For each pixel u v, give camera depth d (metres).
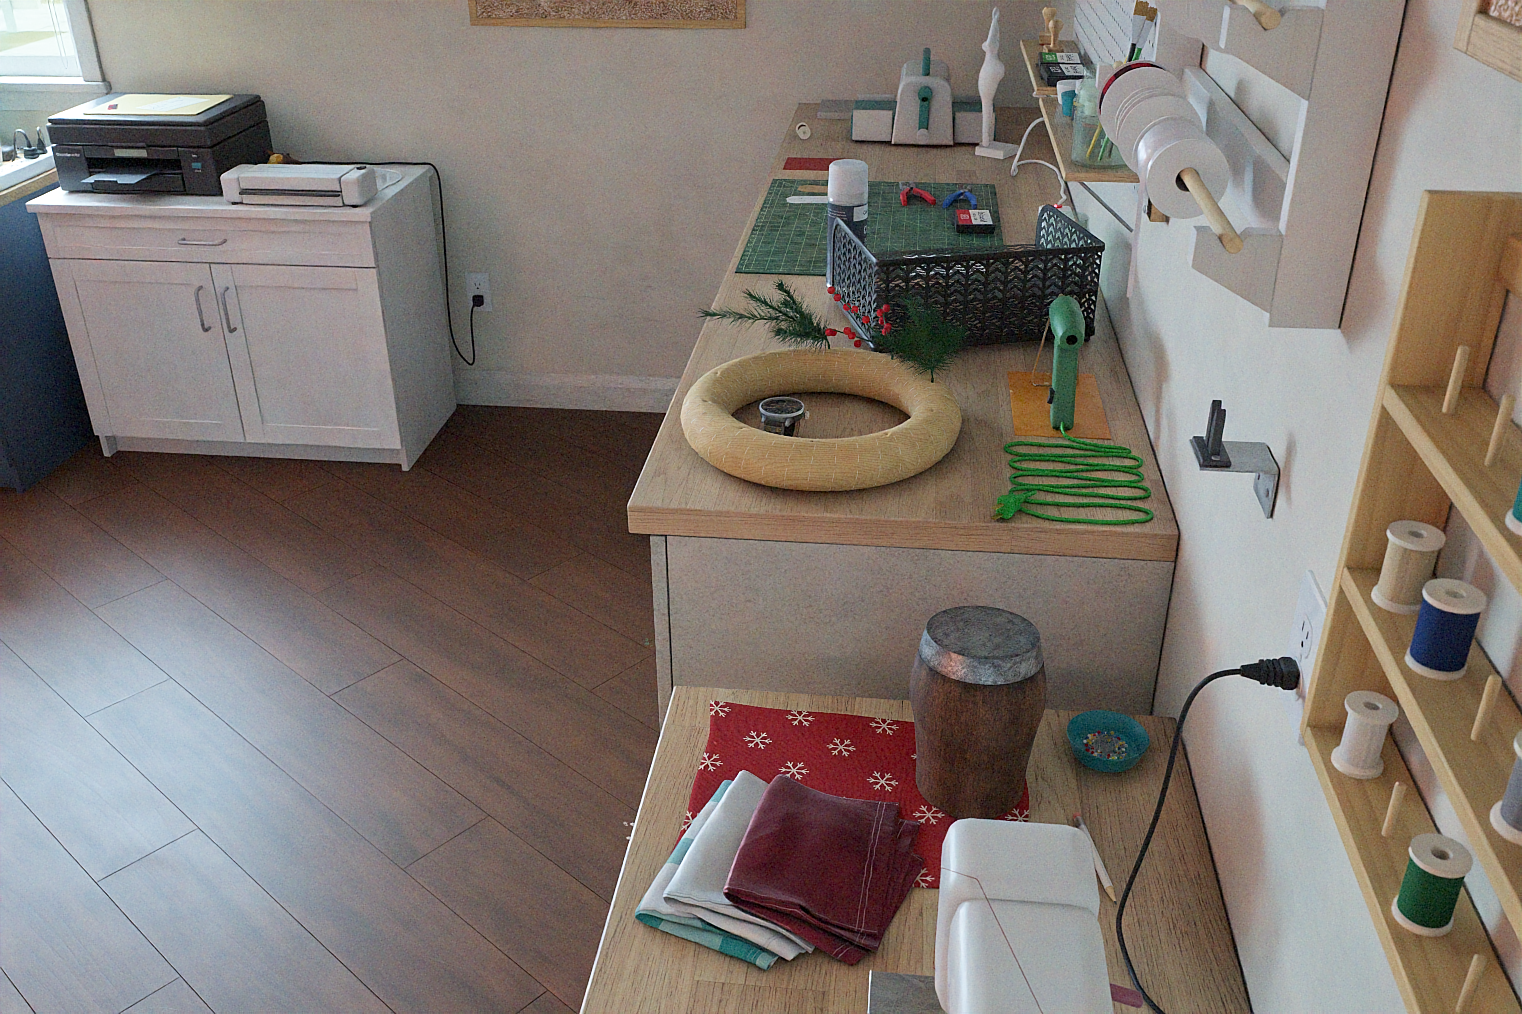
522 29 3.500
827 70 3.460
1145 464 1.630
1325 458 0.991
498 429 3.865
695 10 3.416
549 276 3.815
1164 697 1.532
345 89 3.628
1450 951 0.674
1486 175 0.734
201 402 3.592
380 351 3.452
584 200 3.698
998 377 1.871
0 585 3.125
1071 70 2.175
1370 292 0.912
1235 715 1.213
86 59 3.654
